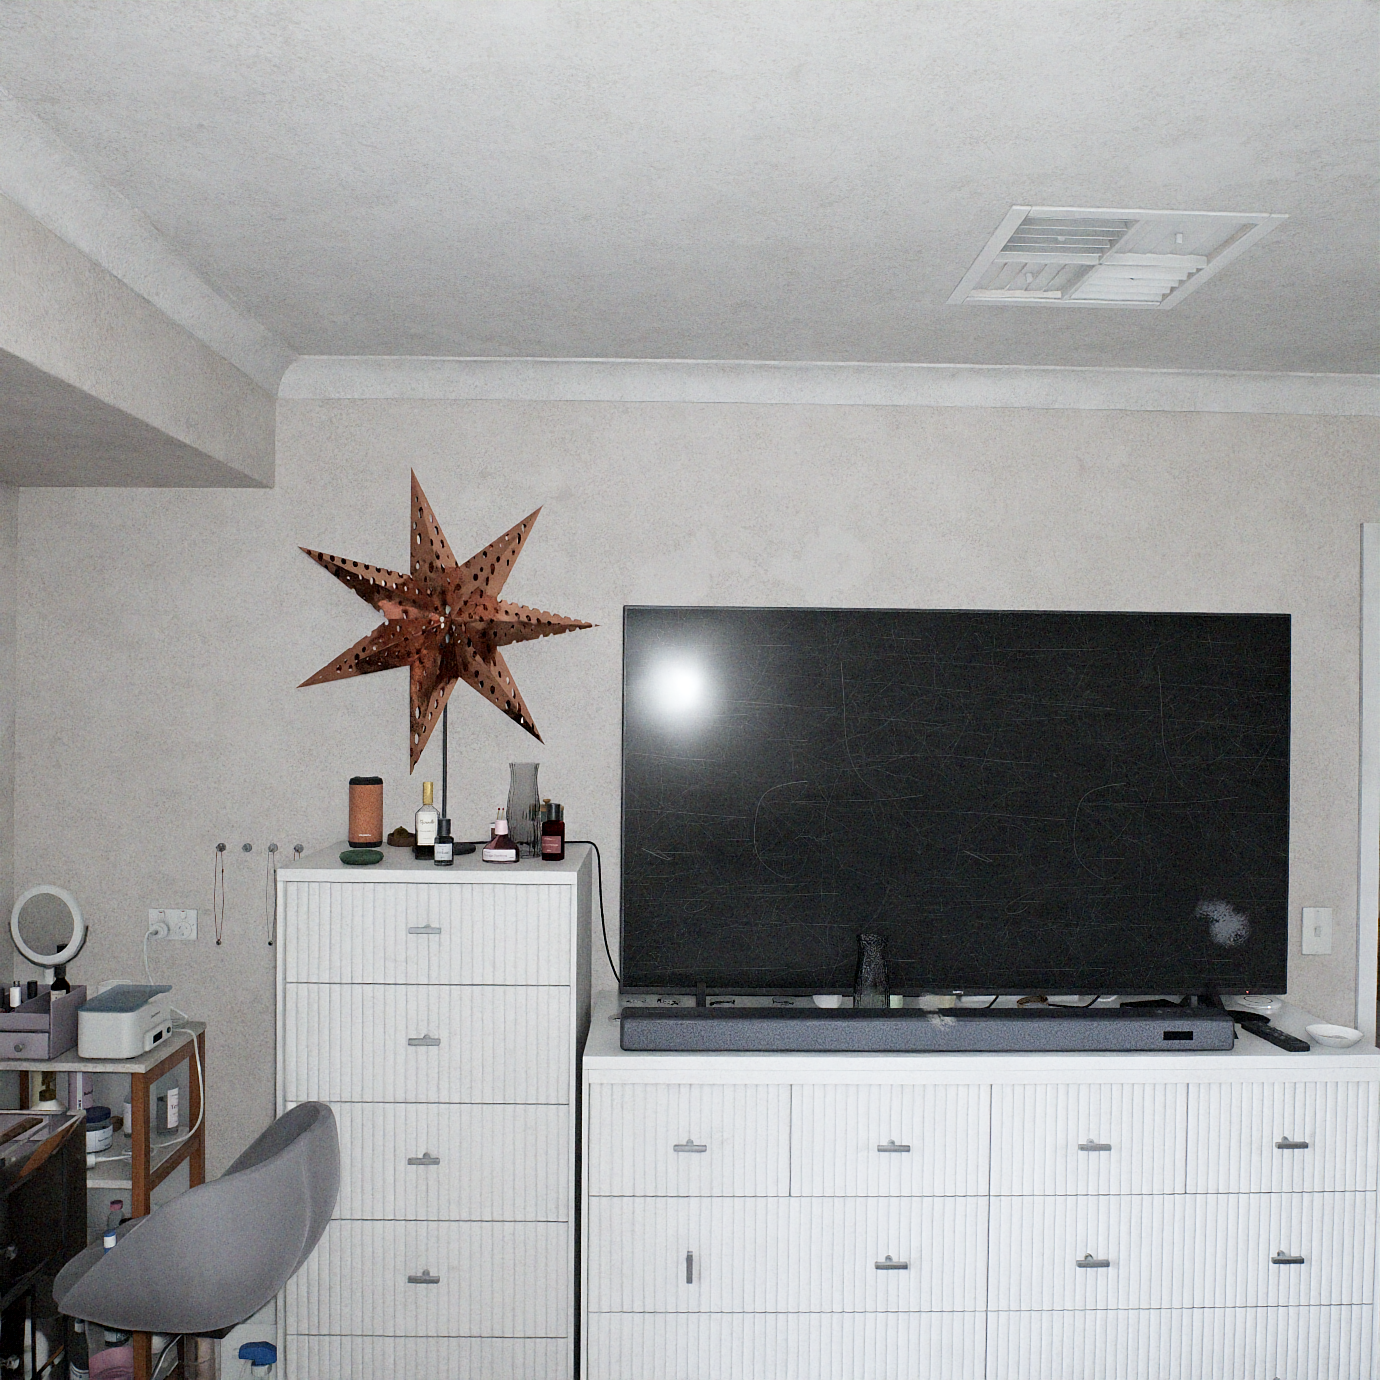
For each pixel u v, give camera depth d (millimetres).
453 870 2278
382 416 2722
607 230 1913
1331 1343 2236
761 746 2437
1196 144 1579
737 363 2658
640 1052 2229
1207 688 2453
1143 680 2451
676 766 2434
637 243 1968
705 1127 2216
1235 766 2454
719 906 2434
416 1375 2286
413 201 1802
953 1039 2225
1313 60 1358
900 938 2440
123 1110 2610
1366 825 2744
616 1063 2201
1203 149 1593
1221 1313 2231
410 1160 2254
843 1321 2222
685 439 2733
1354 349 2492
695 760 2435
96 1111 2539
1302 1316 2234
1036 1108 2229
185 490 2713
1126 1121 2229
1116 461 2750
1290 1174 2234
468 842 2668
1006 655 2447
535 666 2725
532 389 2717
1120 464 2750
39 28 1315
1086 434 2749
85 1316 1826
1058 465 2748
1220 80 1410
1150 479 2751
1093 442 2749
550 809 2426
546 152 1634
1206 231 1902
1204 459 2753
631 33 1332
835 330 2429
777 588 2735
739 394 2727
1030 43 1340
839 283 2150
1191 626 2453
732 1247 2217
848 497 2739
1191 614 2454
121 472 2522
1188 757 2452
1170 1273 2230
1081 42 1335
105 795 2707
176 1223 1790
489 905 2291
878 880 2440
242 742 2713
